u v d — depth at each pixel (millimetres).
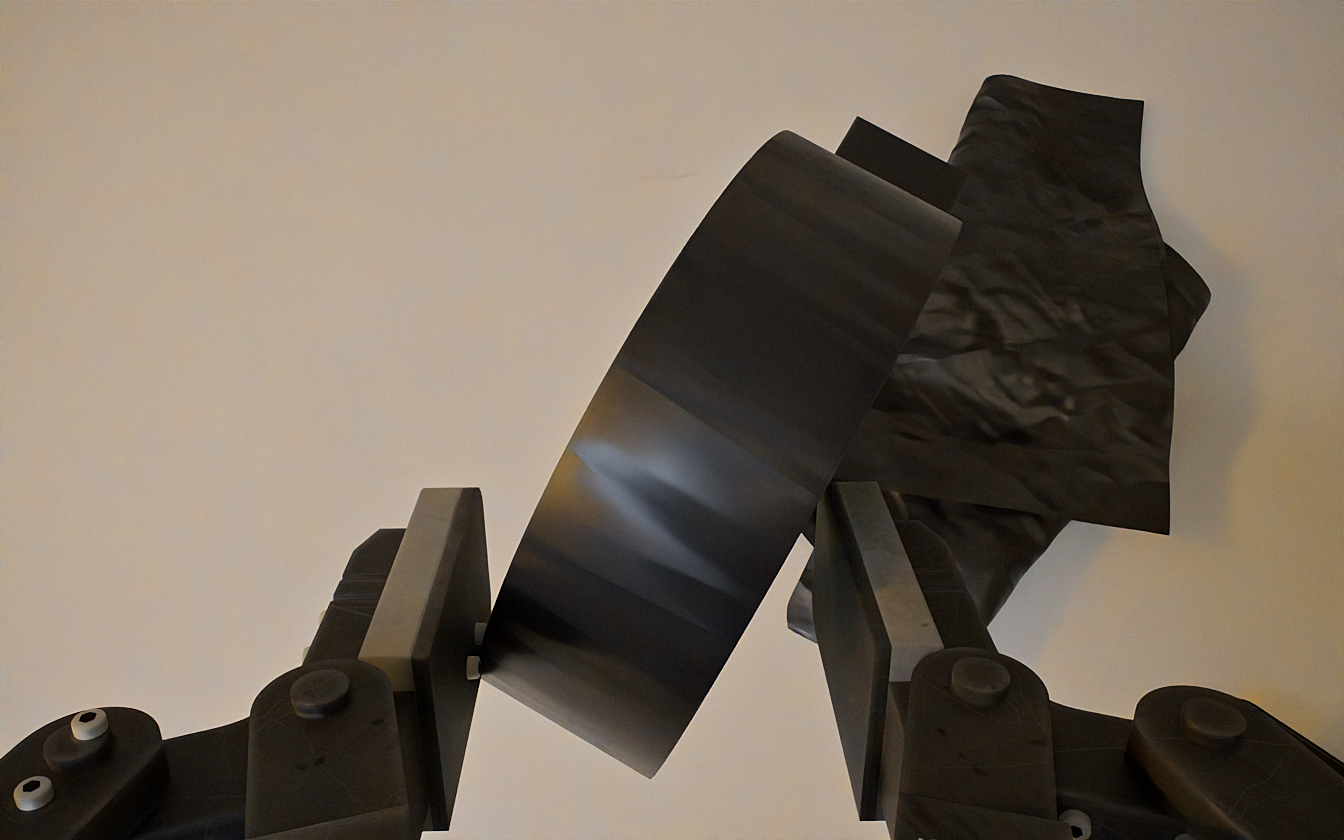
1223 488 424
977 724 95
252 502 395
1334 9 485
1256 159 462
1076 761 98
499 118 441
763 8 463
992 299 411
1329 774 89
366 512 397
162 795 93
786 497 111
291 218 423
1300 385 437
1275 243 453
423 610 111
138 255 415
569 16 455
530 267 426
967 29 468
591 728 131
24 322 405
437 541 124
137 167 424
